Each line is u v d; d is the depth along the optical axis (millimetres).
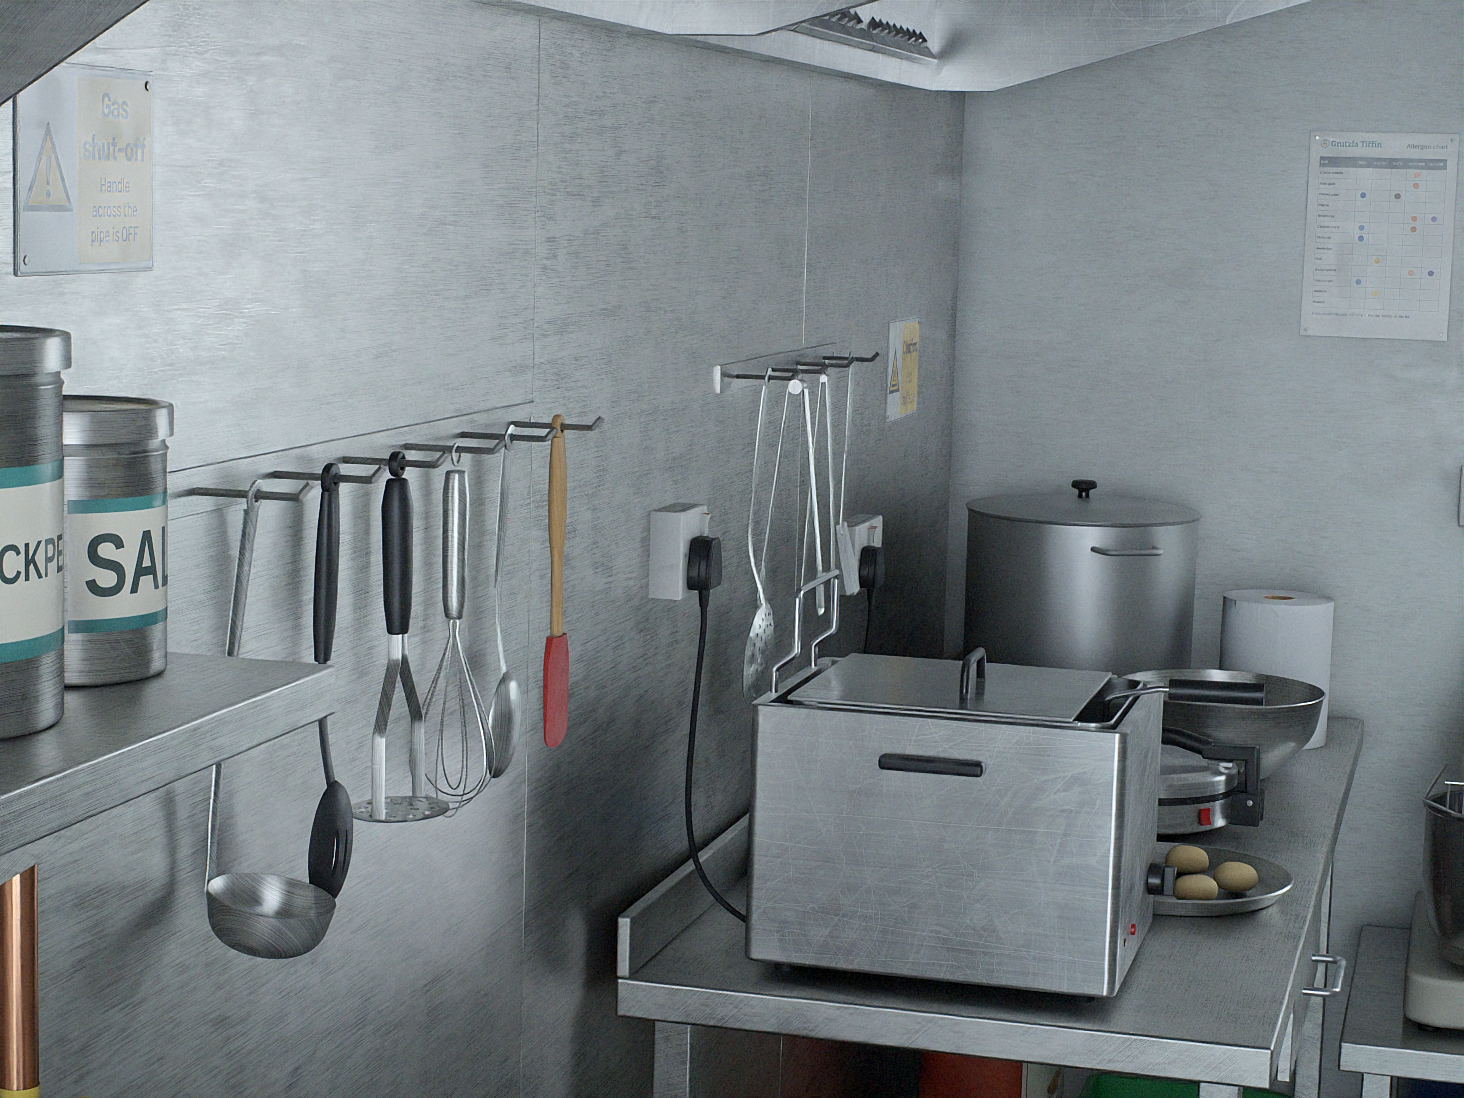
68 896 1606
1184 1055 2458
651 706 2725
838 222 3364
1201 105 3998
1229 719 3473
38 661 1156
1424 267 3937
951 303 4091
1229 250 4012
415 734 1993
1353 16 3925
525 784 2375
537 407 2341
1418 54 3906
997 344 4123
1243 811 3252
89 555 1260
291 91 1832
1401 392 3968
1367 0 3917
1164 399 4064
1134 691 2631
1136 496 4092
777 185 3071
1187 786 3196
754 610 3089
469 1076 2284
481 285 2197
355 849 2019
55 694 1174
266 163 1802
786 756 2586
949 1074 3799
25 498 1139
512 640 2320
